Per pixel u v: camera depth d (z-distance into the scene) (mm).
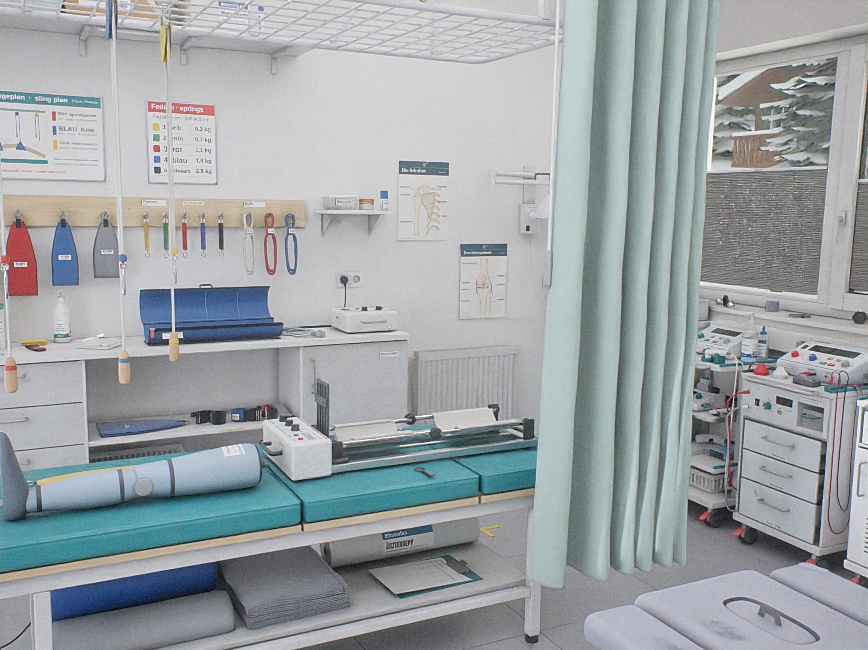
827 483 3469
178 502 2465
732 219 4766
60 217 3822
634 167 2649
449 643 2965
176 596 2761
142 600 2703
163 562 2360
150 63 3923
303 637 2592
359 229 4483
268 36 2941
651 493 2798
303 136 4284
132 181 3955
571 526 2849
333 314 4344
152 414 4119
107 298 3974
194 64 4009
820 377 3620
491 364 4841
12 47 3673
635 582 3470
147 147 3957
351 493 2569
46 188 3801
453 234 4735
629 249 2685
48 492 2333
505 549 3775
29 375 3516
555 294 2593
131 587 2673
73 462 3637
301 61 4230
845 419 3466
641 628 1653
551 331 2617
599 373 2687
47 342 3820
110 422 3930
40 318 3859
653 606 1757
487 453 2993
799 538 3582
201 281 4154
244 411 4019
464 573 3005
